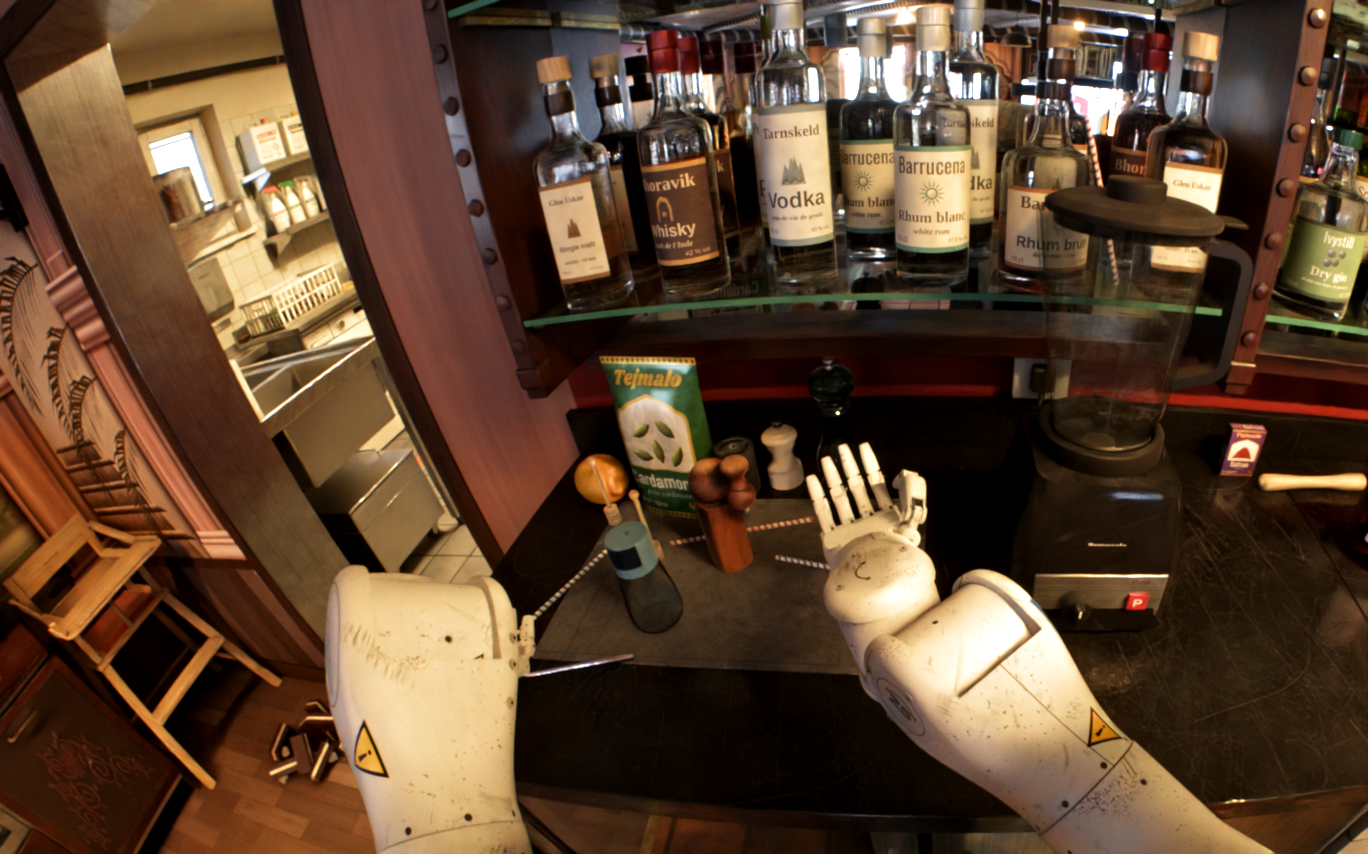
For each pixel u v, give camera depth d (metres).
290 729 1.374
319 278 2.170
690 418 0.718
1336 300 0.605
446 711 0.237
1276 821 0.652
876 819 0.519
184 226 0.848
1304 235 0.578
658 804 0.517
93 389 0.733
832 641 0.660
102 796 0.777
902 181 0.559
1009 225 0.586
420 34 0.508
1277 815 0.639
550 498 0.855
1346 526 0.834
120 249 0.614
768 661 0.636
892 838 0.635
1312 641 0.666
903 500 0.531
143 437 0.857
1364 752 0.550
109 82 0.443
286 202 2.020
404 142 0.605
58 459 0.842
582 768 0.526
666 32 0.453
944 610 0.369
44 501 0.799
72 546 0.865
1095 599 0.632
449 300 0.782
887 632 0.392
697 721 0.578
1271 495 0.887
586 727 0.562
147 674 1.206
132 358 0.712
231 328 1.926
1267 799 0.520
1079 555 0.600
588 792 0.511
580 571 0.723
